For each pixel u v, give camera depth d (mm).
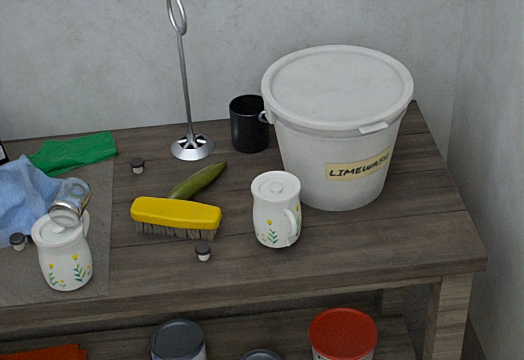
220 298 1496
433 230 1564
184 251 1549
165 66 1790
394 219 1593
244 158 1764
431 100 1922
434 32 1812
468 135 1845
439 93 1912
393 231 1567
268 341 2185
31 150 1818
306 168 1556
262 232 1518
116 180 1725
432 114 1947
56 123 1848
